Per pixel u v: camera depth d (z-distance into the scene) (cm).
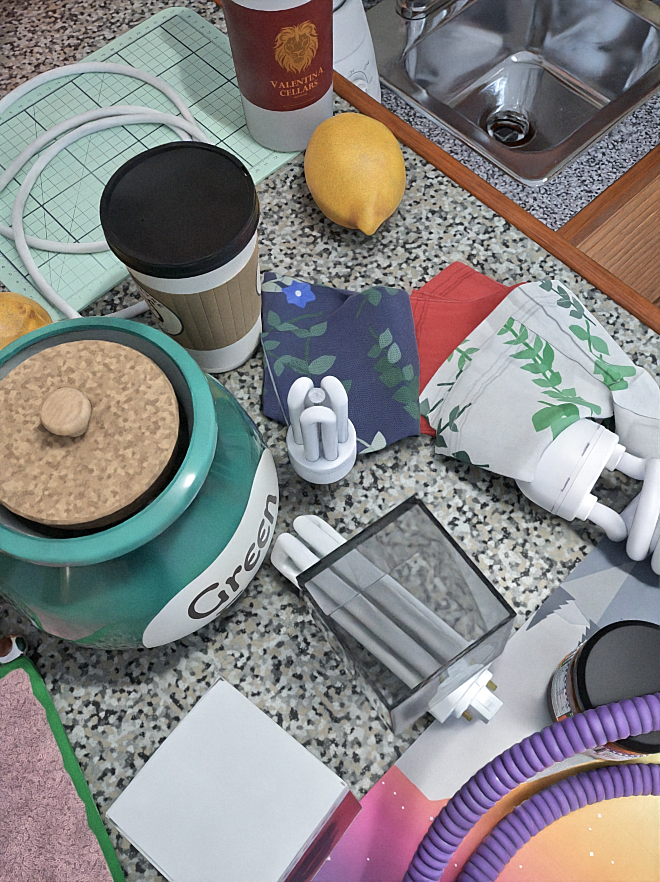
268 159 66.8
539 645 49.3
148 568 40.1
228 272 47.6
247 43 57.6
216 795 29.3
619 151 102.2
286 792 29.3
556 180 100.5
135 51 72.7
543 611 50.2
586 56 122.6
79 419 36.7
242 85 62.3
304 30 56.5
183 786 29.5
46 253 63.4
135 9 75.5
